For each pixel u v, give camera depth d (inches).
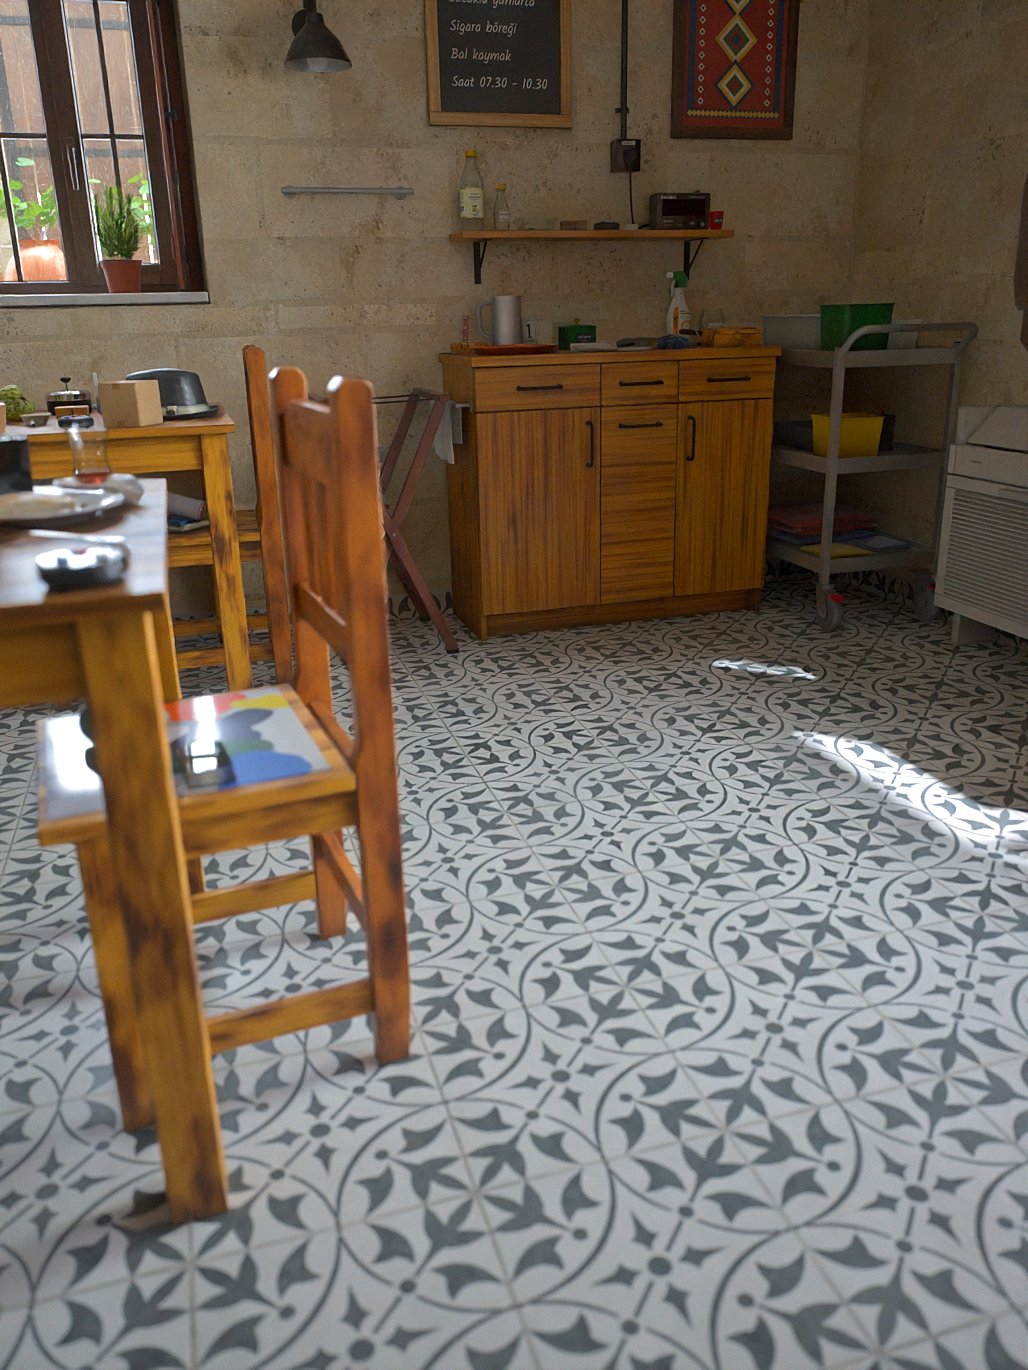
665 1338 43.48
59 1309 45.43
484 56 129.76
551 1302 45.19
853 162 147.85
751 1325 43.95
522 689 119.10
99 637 40.57
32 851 85.12
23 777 99.13
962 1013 62.93
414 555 146.68
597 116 136.28
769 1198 50.19
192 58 121.68
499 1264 47.06
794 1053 59.91
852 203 149.61
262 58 123.68
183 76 126.33
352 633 51.79
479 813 89.71
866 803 89.78
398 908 57.20
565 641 136.13
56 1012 65.09
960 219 130.72
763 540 143.22
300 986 67.03
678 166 141.11
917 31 134.11
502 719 110.42
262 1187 51.56
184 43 121.03
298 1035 62.45
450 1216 49.63
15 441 59.78
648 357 130.48
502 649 133.51
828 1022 62.43
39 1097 57.95
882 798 90.62
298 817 53.98
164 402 109.79
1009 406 122.67
